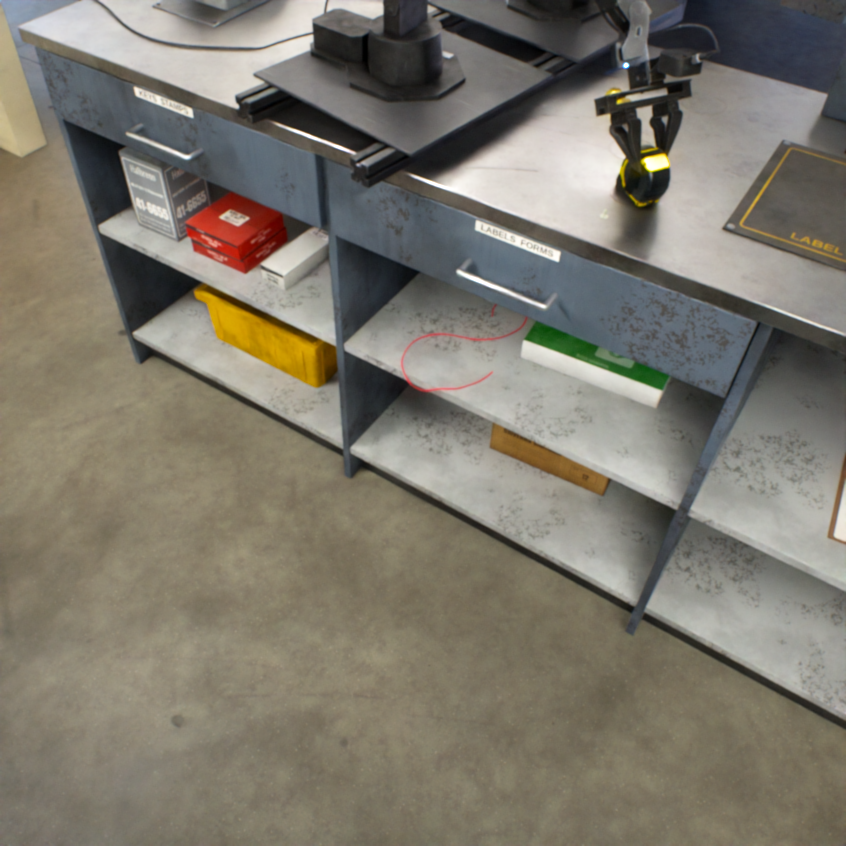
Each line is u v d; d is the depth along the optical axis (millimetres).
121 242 1994
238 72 1536
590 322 1299
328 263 1933
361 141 1378
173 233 1956
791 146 1395
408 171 1319
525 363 1715
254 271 1903
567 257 1245
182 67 1543
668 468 1530
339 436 2024
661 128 1238
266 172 1509
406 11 1342
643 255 1179
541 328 1715
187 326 2288
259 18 1705
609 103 1166
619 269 1202
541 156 1360
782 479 1520
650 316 1228
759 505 1478
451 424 2062
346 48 1442
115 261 2103
